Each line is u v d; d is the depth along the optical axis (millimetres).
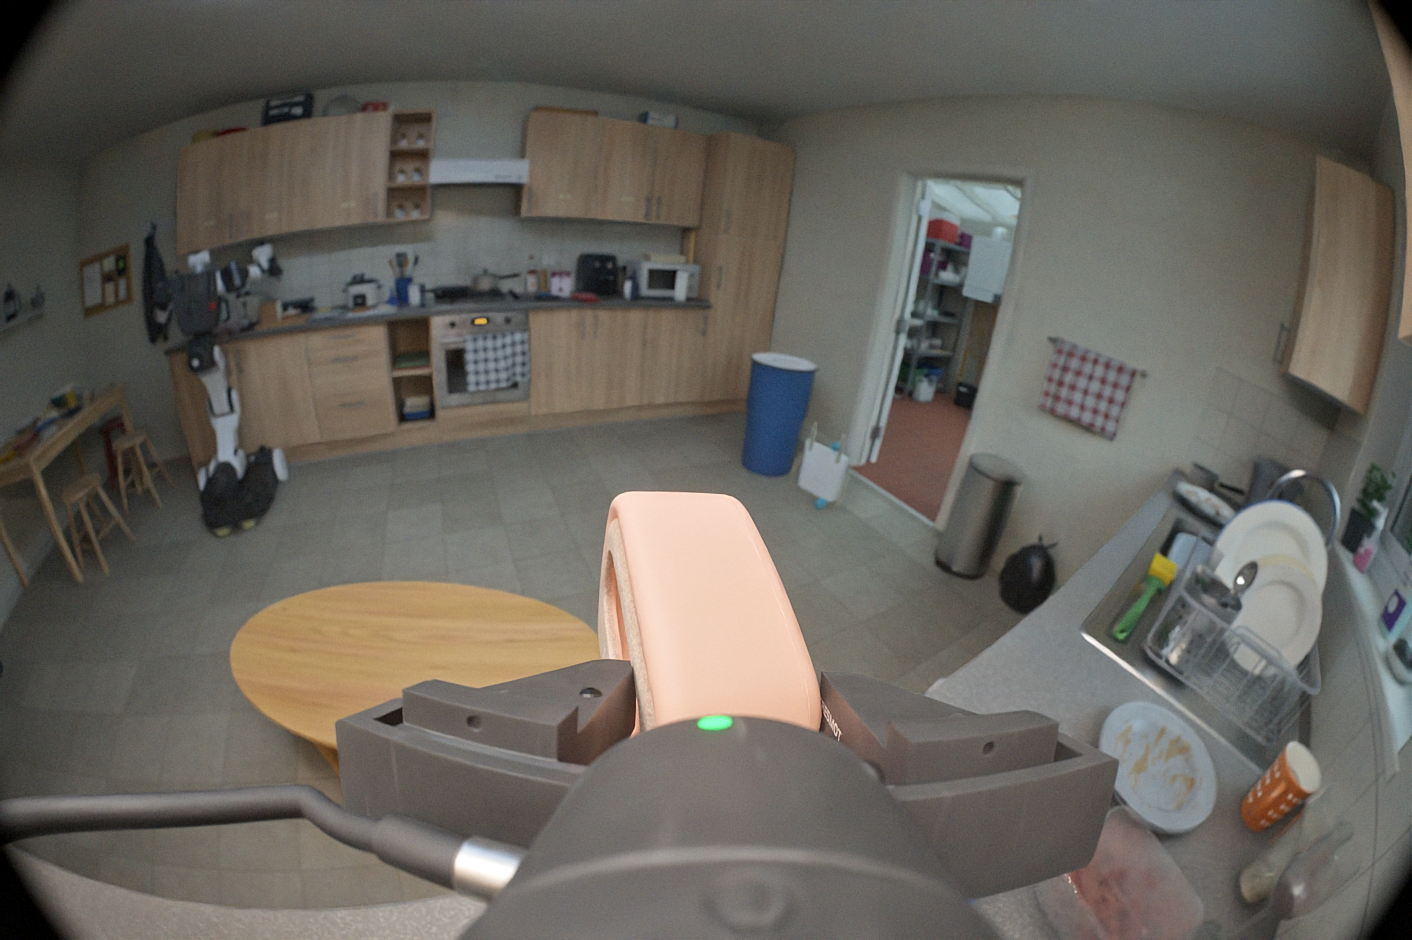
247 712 966
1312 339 622
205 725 839
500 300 2737
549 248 3150
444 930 208
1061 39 1016
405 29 1375
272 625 894
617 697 124
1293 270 802
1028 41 1135
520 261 3090
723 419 3810
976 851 58
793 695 138
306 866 646
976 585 2142
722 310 3435
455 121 2405
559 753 75
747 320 3577
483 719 76
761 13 1485
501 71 2205
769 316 3657
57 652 576
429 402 3026
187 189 1405
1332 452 713
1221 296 1124
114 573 1115
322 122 1763
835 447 2699
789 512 2621
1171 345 1370
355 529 1957
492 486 2502
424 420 2792
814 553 2291
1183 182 1123
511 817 62
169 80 763
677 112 3091
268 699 710
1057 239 1730
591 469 2817
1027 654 543
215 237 1672
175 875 364
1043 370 1939
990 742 73
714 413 3889
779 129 3224
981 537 2082
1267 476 924
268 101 1545
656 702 127
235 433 1837
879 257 2698
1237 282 1045
